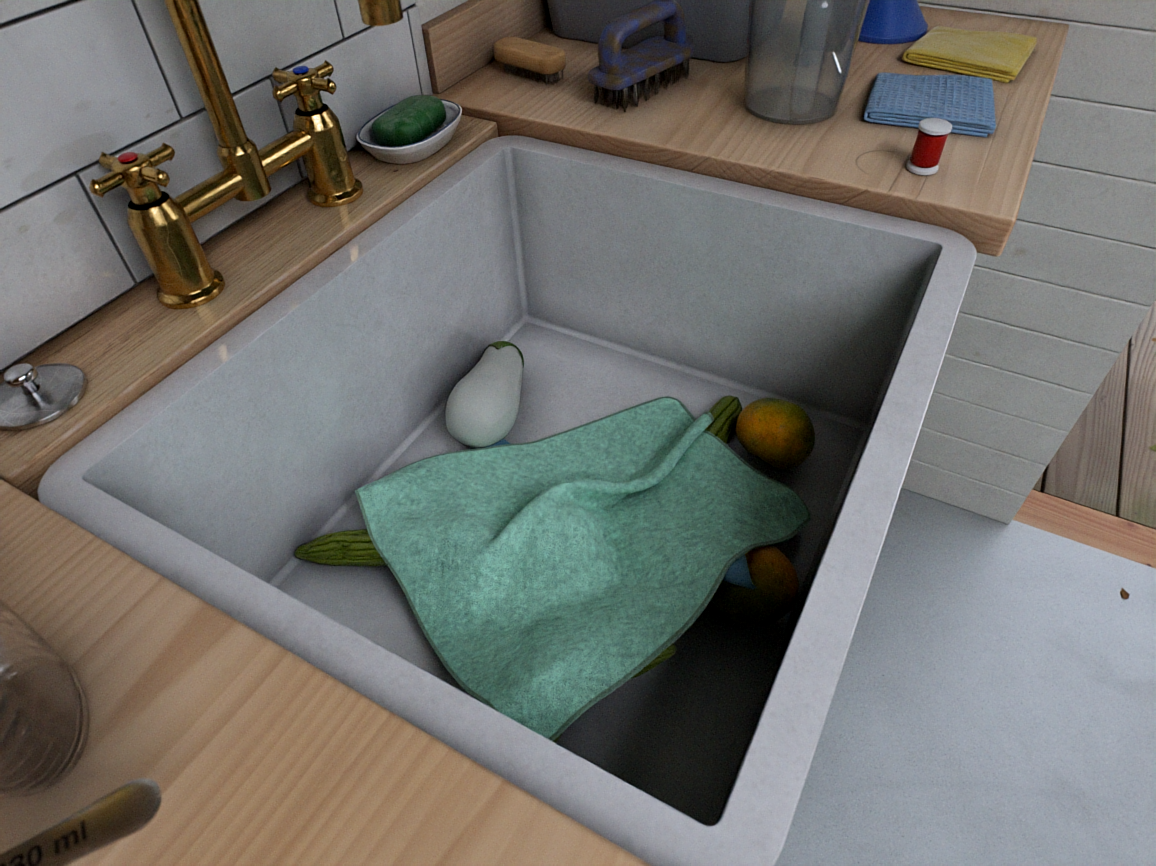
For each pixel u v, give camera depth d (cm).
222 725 35.1
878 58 88.6
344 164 69.6
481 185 79.0
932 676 130.7
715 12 85.0
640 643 54.2
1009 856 110.8
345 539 69.1
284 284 63.4
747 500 68.7
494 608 63.4
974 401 137.5
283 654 37.6
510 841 31.2
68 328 59.6
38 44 49.8
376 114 79.4
